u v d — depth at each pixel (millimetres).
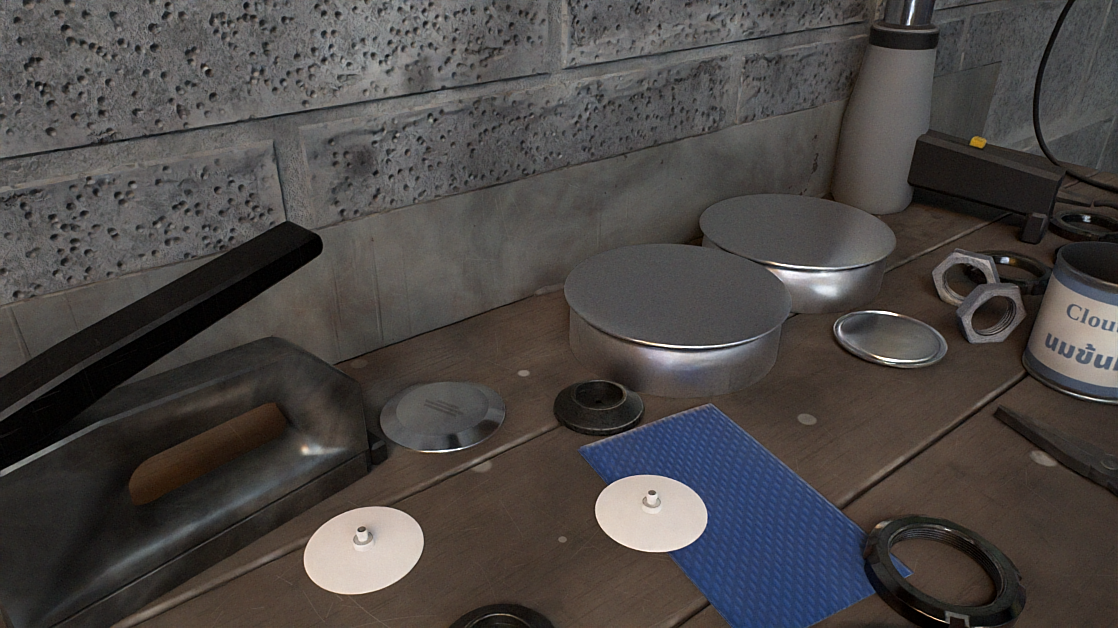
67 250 418
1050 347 514
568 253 636
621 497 418
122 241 433
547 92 574
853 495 431
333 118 483
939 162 748
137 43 402
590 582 374
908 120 740
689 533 395
